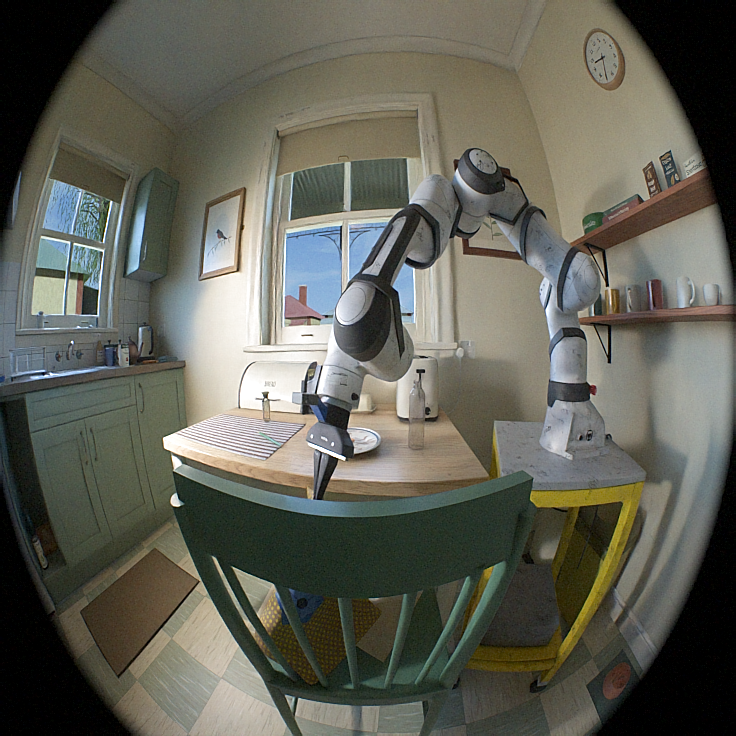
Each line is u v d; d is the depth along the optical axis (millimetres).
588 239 643
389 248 371
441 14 736
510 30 647
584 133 566
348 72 1120
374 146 1177
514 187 438
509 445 521
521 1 376
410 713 359
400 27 900
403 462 561
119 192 907
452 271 1117
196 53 727
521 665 306
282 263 1341
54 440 302
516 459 446
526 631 361
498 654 375
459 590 861
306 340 1338
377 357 367
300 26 854
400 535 159
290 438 709
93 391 612
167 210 1262
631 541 308
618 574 355
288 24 815
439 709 226
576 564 516
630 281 508
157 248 1229
